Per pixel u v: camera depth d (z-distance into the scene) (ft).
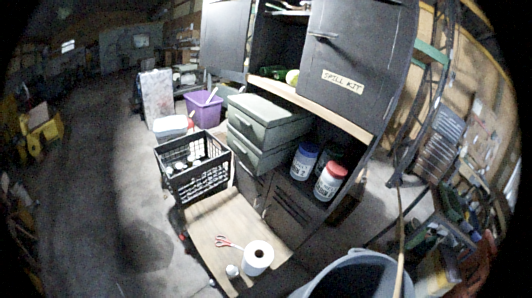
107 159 4.707
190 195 3.280
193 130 6.737
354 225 4.129
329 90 1.361
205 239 2.598
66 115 6.807
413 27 0.560
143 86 5.494
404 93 6.619
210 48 2.276
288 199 2.304
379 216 4.397
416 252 1.709
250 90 2.494
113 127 6.491
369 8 0.754
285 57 2.485
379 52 0.875
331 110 1.450
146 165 4.972
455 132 3.974
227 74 6.624
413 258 1.685
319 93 1.455
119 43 16.730
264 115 1.774
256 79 2.095
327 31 1.142
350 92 1.205
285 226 2.561
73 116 6.825
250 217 3.150
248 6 1.644
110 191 3.703
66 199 2.655
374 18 0.770
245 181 3.220
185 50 15.246
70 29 10.860
